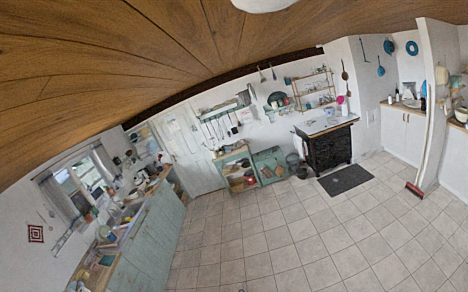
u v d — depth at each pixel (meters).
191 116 2.522
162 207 2.141
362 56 1.630
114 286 0.901
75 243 1.063
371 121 2.025
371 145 2.221
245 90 2.246
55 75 0.245
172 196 2.514
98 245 1.230
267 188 2.681
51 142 0.692
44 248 0.683
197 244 2.068
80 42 0.219
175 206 2.486
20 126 0.253
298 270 1.314
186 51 0.716
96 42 0.263
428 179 1.179
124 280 1.035
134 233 1.450
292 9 0.543
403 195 1.403
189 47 0.676
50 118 0.427
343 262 1.184
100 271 0.912
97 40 0.258
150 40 0.430
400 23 0.792
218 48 0.891
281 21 0.692
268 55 1.930
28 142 0.393
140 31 0.343
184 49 0.675
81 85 0.415
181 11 0.340
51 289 0.530
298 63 2.248
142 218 1.668
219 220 2.385
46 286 0.499
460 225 0.621
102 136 1.988
